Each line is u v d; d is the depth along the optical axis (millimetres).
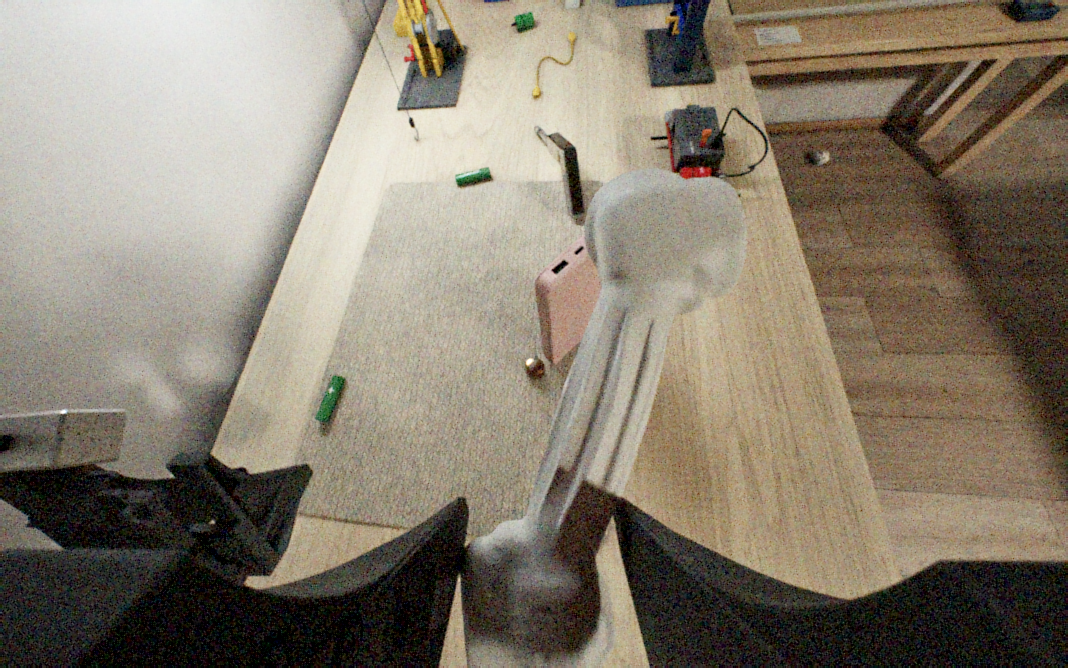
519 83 607
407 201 521
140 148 350
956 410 1014
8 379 269
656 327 120
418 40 599
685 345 392
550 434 126
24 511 184
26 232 277
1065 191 1251
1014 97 1095
